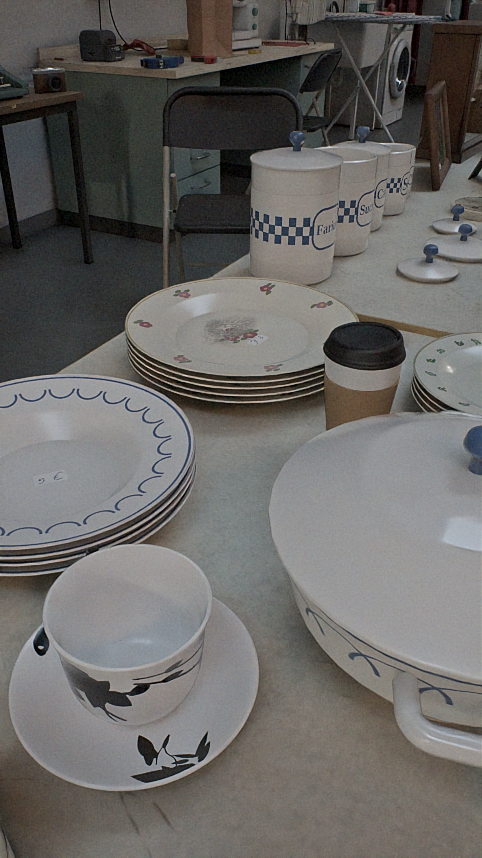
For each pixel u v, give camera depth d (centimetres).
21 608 45.4
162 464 50.1
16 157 328.2
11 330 253.8
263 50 376.5
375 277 96.4
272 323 74.9
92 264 312.8
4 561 43.0
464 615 30.3
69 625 38.1
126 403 57.3
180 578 39.1
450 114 153.4
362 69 583.0
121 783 33.5
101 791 35.2
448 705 31.8
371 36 527.0
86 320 261.8
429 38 768.3
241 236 348.7
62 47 329.5
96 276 300.3
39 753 34.7
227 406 67.0
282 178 85.6
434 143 132.0
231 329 73.5
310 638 43.5
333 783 35.7
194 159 324.5
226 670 40.0
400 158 116.1
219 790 35.3
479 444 34.3
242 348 69.8
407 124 623.7
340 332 56.7
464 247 102.8
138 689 33.8
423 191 135.9
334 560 33.4
